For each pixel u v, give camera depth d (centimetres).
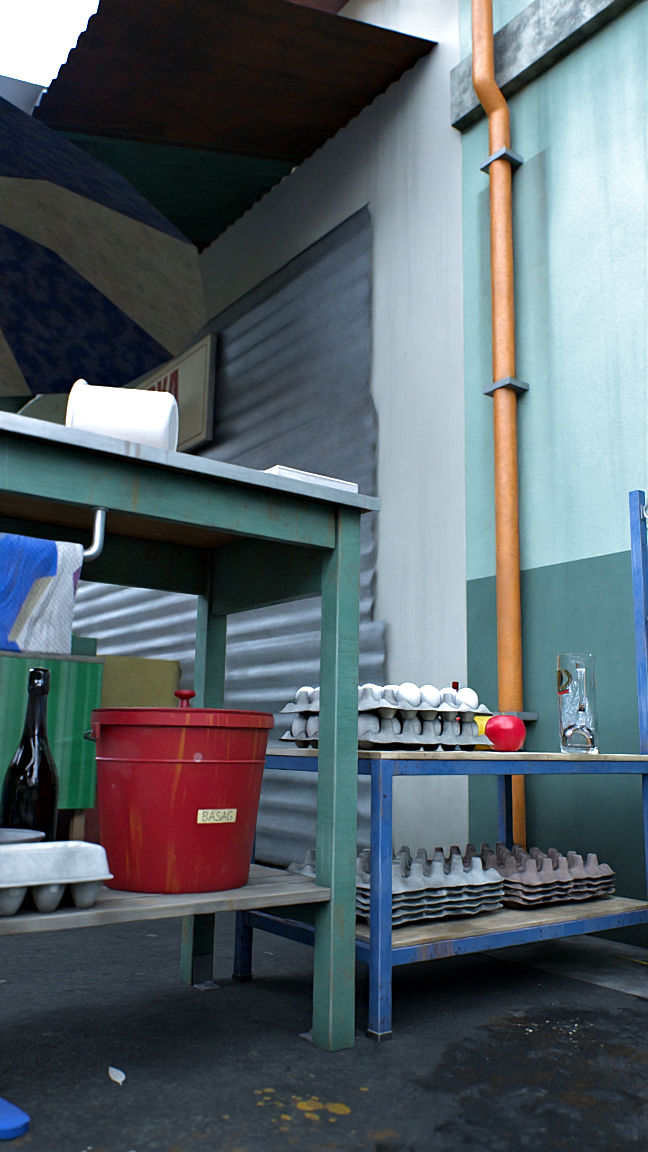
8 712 319.8
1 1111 101.2
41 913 107.4
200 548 174.2
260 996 153.3
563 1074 119.3
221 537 164.5
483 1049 128.6
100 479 117.9
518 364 249.8
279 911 141.1
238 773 128.0
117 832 125.4
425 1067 120.9
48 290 368.2
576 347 233.7
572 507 228.0
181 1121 102.2
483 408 258.8
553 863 178.9
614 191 230.1
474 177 275.0
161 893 122.7
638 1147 97.8
